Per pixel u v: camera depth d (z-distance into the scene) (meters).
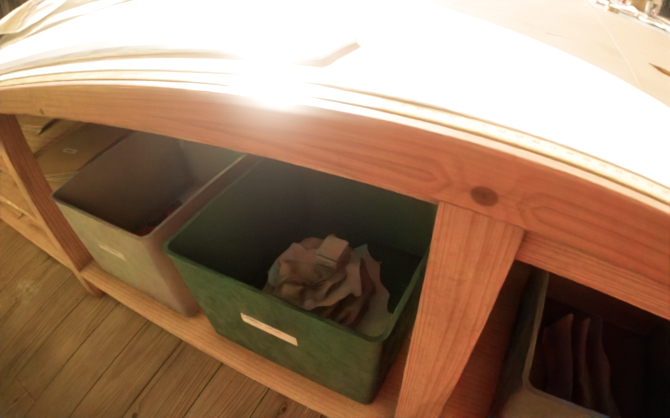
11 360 0.961
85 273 1.027
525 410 0.556
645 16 1.022
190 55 0.297
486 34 0.352
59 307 1.109
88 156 1.074
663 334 0.811
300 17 0.377
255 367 0.852
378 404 0.803
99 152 1.088
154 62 0.294
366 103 0.212
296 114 0.219
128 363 0.991
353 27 0.342
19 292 1.147
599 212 0.177
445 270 0.333
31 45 0.646
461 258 0.314
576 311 0.961
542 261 0.294
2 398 0.871
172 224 0.747
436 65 0.261
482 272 0.314
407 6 0.441
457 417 0.784
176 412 0.909
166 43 0.319
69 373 0.955
